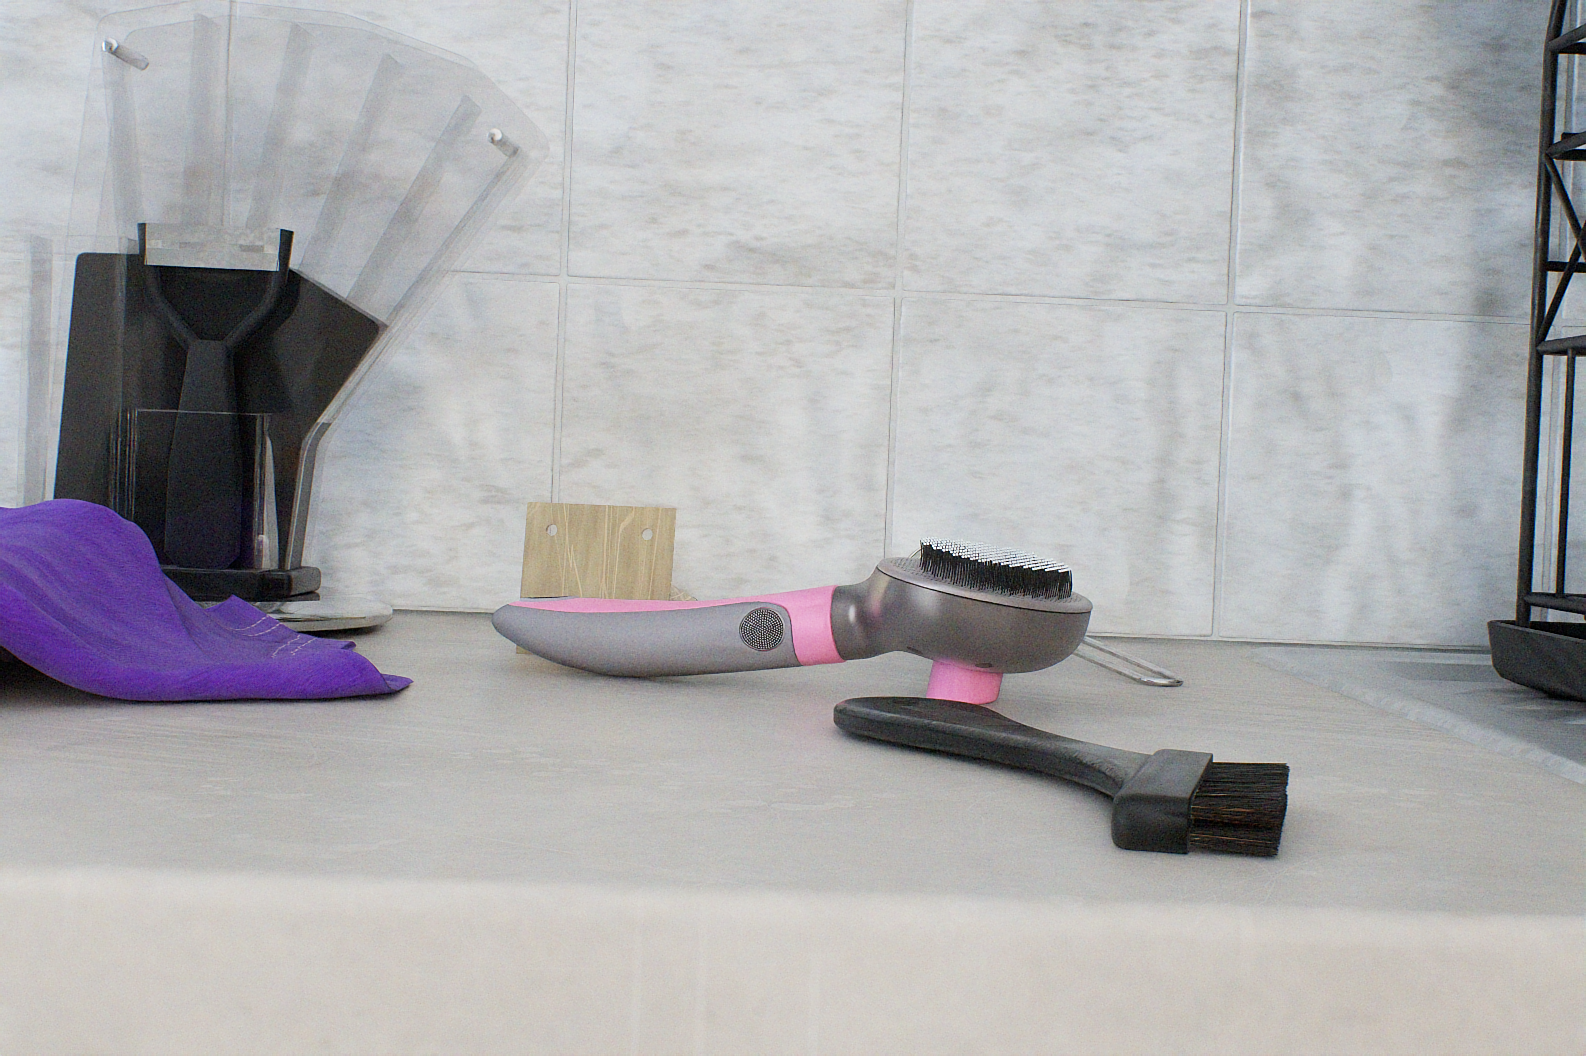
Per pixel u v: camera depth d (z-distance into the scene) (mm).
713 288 956
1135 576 964
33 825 400
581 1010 363
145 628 660
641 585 775
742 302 955
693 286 956
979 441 960
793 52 953
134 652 639
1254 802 421
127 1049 361
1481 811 491
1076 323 960
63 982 361
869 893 369
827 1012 365
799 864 391
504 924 363
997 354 959
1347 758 577
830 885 373
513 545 956
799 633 687
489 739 546
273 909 361
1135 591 964
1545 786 537
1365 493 966
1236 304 963
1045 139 957
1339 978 367
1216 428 963
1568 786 539
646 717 606
